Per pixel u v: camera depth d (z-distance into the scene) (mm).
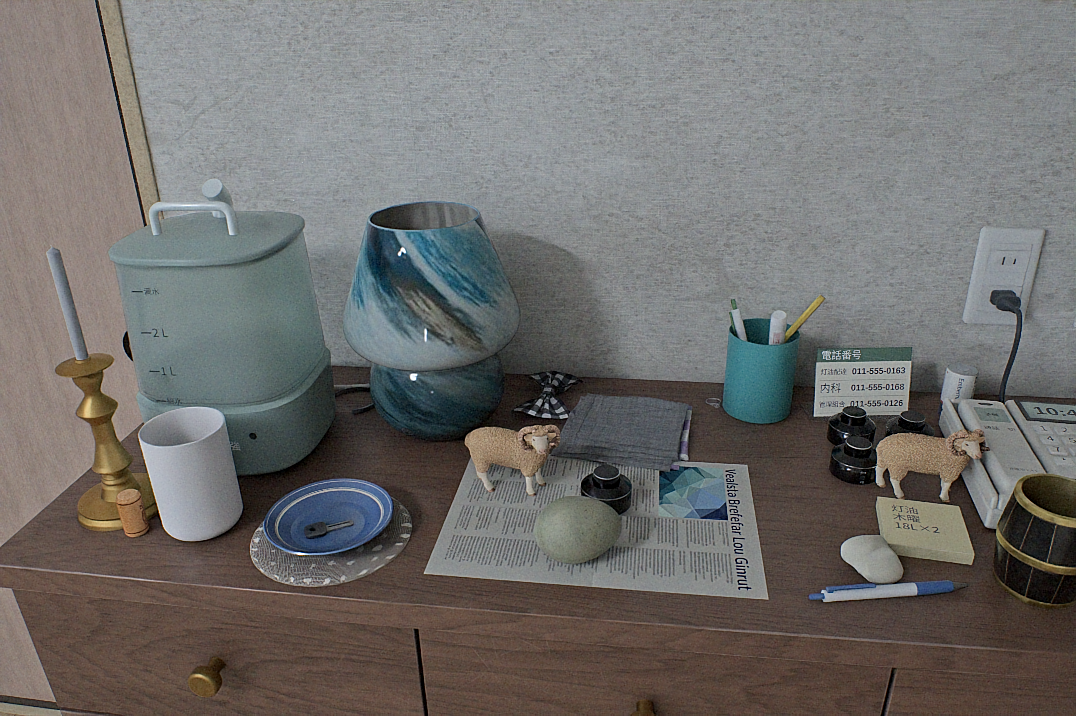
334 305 1085
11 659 1522
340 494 804
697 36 884
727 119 917
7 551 752
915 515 761
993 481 767
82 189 1081
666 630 658
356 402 1012
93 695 807
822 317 1001
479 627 684
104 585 725
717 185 950
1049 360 985
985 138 888
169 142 1018
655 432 916
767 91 899
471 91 942
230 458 759
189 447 713
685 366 1054
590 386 1040
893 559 695
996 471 765
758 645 652
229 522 765
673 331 1036
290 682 757
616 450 885
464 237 820
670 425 927
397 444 919
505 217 1001
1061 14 826
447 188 995
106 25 961
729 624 654
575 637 674
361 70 948
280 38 945
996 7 832
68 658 788
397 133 975
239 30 947
